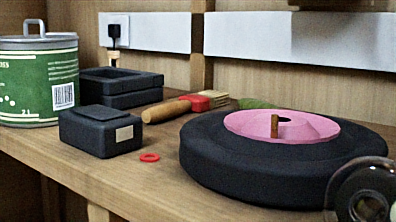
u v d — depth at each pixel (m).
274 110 0.522
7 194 1.393
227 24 0.842
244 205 0.374
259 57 0.798
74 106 0.670
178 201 0.382
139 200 0.392
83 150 0.515
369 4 0.623
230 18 0.835
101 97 0.727
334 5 0.674
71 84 0.657
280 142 0.399
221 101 0.770
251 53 0.810
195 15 0.899
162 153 0.513
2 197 1.380
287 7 0.784
